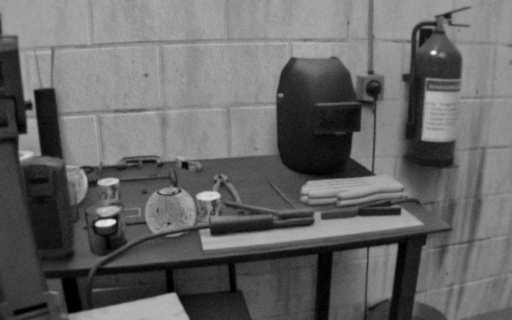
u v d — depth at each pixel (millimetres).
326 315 1533
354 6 1399
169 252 801
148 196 1073
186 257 783
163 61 1327
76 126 1323
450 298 1813
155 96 1349
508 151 1676
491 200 1721
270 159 1366
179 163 1299
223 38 1346
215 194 944
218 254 794
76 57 1271
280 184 1148
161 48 1318
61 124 1312
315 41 1407
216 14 1322
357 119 1123
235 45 1358
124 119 1347
